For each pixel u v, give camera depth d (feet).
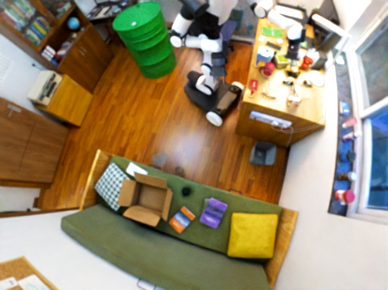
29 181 5.447
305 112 3.402
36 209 6.140
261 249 3.481
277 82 3.671
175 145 6.233
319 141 3.500
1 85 3.720
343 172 2.476
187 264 3.271
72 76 5.913
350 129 2.627
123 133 6.675
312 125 3.443
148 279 2.758
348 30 2.502
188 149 6.129
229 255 3.690
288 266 3.025
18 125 4.467
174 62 6.903
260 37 4.085
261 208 4.057
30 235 2.576
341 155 2.490
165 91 6.871
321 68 3.567
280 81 3.668
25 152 4.988
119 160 4.916
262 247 3.473
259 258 3.737
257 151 5.756
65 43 5.377
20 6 2.890
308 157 3.899
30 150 5.207
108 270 2.840
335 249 1.937
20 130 4.594
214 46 2.610
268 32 4.062
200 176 5.842
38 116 5.251
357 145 2.446
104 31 7.504
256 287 2.815
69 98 5.882
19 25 3.065
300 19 3.689
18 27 3.063
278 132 4.660
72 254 2.790
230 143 5.971
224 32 5.353
